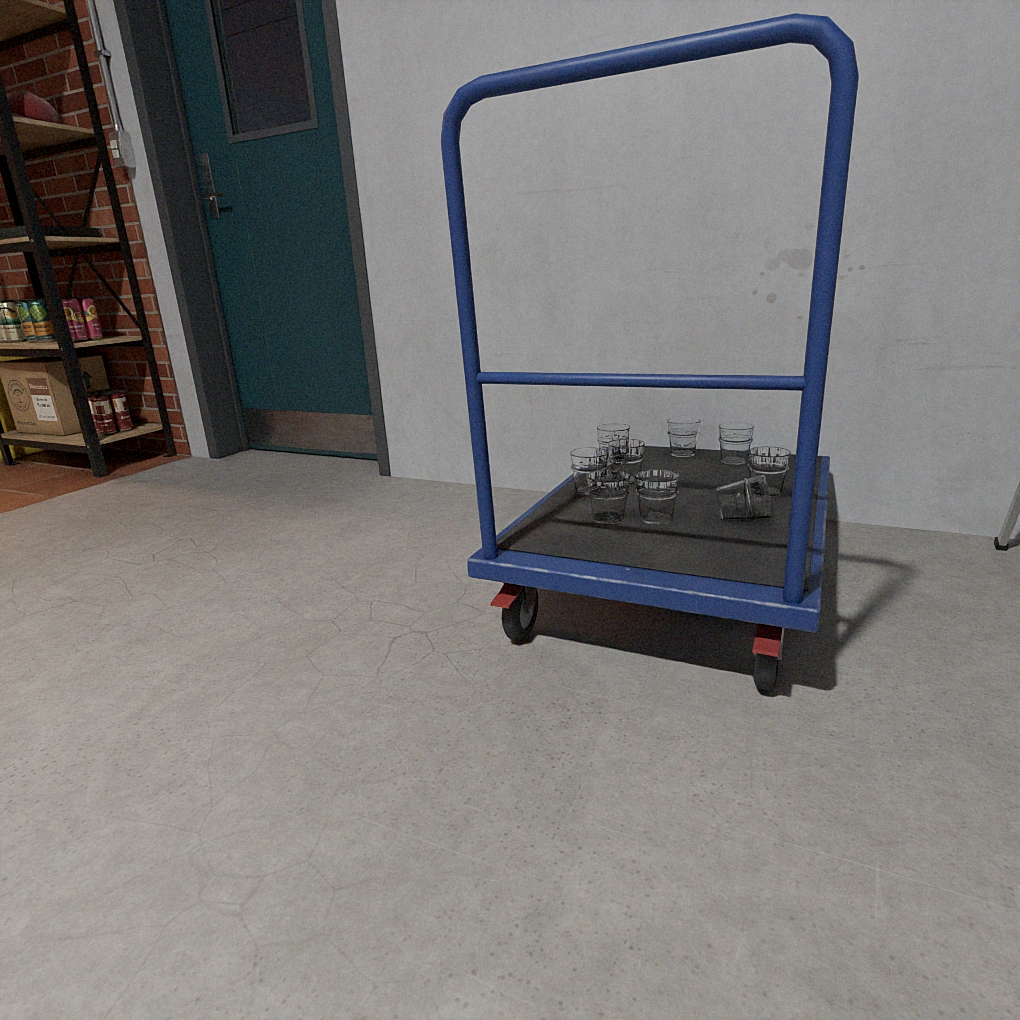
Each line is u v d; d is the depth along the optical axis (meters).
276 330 2.710
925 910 0.741
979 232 1.504
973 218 1.501
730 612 1.047
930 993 0.659
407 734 1.070
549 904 0.770
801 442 0.921
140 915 0.786
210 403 2.806
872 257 1.606
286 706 1.158
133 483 2.572
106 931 0.769
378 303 2.265
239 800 0.952
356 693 1.184
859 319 1.659
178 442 2.957
